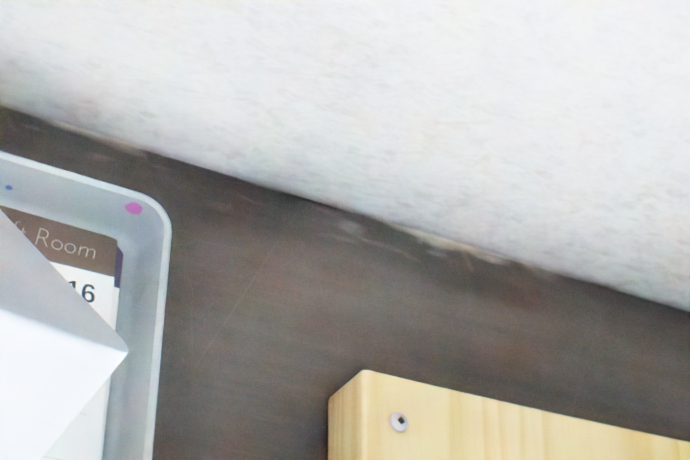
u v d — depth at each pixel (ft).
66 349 0.273
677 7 1.404
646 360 1.827
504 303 1.759
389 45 1.468
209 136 1.613
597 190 1.696
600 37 1.448
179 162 1.634
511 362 1.697
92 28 1.452
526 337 1.739
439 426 1.448
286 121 1.585
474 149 1.626
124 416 1.338
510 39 1.455
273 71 1.508
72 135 1.577
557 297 1.817
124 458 1.295
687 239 1.793
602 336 1.813
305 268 1.627
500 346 1.705
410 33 1.450
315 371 1.535
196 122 1.590
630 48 1.462
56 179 1.417
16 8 1.426
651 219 1.752
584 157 1.636
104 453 1.316
